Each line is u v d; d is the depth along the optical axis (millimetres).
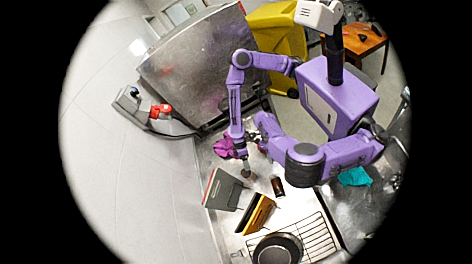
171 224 505
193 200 758
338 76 393
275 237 546
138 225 360
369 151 276
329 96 418
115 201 335
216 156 1105
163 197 569
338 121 428
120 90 580
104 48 547
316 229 556
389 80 1432
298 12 270
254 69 1000
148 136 700
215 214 824
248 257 601
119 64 667
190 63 837
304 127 1822
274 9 1330
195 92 994
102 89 484
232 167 995
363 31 1262
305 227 591
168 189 631
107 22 594
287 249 465
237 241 686
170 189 644
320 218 568
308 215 622
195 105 1069
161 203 535
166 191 610
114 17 697
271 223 682
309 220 604
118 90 592
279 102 2235
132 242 288
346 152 277
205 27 706
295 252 451
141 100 655
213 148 1161
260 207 566
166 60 771
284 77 1924
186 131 1170
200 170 992
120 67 670
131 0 1116
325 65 493
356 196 544
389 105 1295
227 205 707
